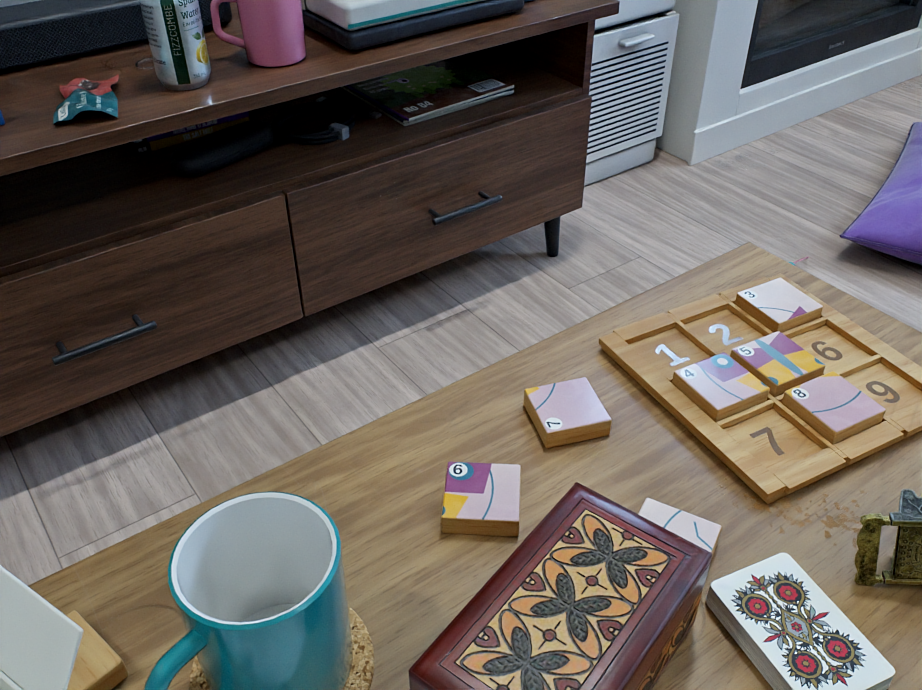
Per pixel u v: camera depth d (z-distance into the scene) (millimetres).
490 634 415
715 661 477
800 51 1979
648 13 1681
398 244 1323
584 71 1398
